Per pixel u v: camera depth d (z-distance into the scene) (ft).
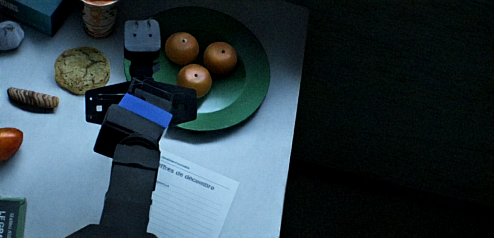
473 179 5.640
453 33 3.997
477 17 3.826
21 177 2.943
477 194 5.884
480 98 4.553
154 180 1.891
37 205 2.893
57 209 2.906
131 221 1.628
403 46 4.202
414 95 4.667
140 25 2.511
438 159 5.429
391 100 4.775
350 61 4.445
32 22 3.326
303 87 4.823
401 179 5.862
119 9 3.578
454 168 5.520
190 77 3.257
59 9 3.295
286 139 3.387
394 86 4.613
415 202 6.194
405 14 3.927
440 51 4.177
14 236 2.717
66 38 3.398
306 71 4.638
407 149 5.368
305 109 5.087
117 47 3.443
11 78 3.198
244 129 3.360
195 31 3.587
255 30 3.721
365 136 5.296
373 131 5.206
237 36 3.609
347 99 4.864
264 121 3.413
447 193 5.963
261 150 3.318
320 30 4.209
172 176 3.121
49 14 3.217
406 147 5.342
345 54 4.386
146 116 2.101
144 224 1.629
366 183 6.002
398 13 3.931
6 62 3.238
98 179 3.031
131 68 2.470
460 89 4.502
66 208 2.919
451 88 4.512
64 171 3.010
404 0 3.820
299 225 5.803
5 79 3.186
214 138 3.291
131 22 2.507
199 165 3.187
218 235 3.019
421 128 5.044
